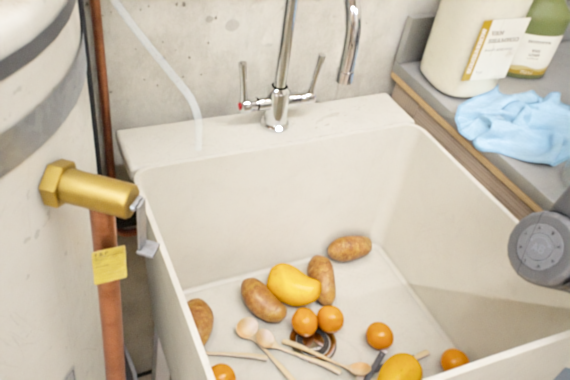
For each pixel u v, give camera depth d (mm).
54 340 634
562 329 919
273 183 1096
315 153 1096
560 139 1051
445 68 1150
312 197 1163
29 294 562
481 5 1052
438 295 1166
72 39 535
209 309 1091
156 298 1005
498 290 1022
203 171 1010
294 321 1097
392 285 1245
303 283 1139
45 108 492
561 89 1244
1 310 535
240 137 1054
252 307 1117
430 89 1186
